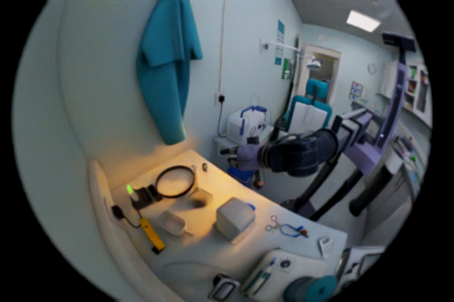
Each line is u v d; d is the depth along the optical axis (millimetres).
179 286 128
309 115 1086
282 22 1275
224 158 1210
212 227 363
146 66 411
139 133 505
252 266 216
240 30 769
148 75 426
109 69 323
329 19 1446
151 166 603
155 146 593
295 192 1284
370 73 1482
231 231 263
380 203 409
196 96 700
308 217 829
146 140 543
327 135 223
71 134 233
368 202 575
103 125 363
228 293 75
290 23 1530
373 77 1448
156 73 421
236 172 1199
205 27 566
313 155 187
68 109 226
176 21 326
